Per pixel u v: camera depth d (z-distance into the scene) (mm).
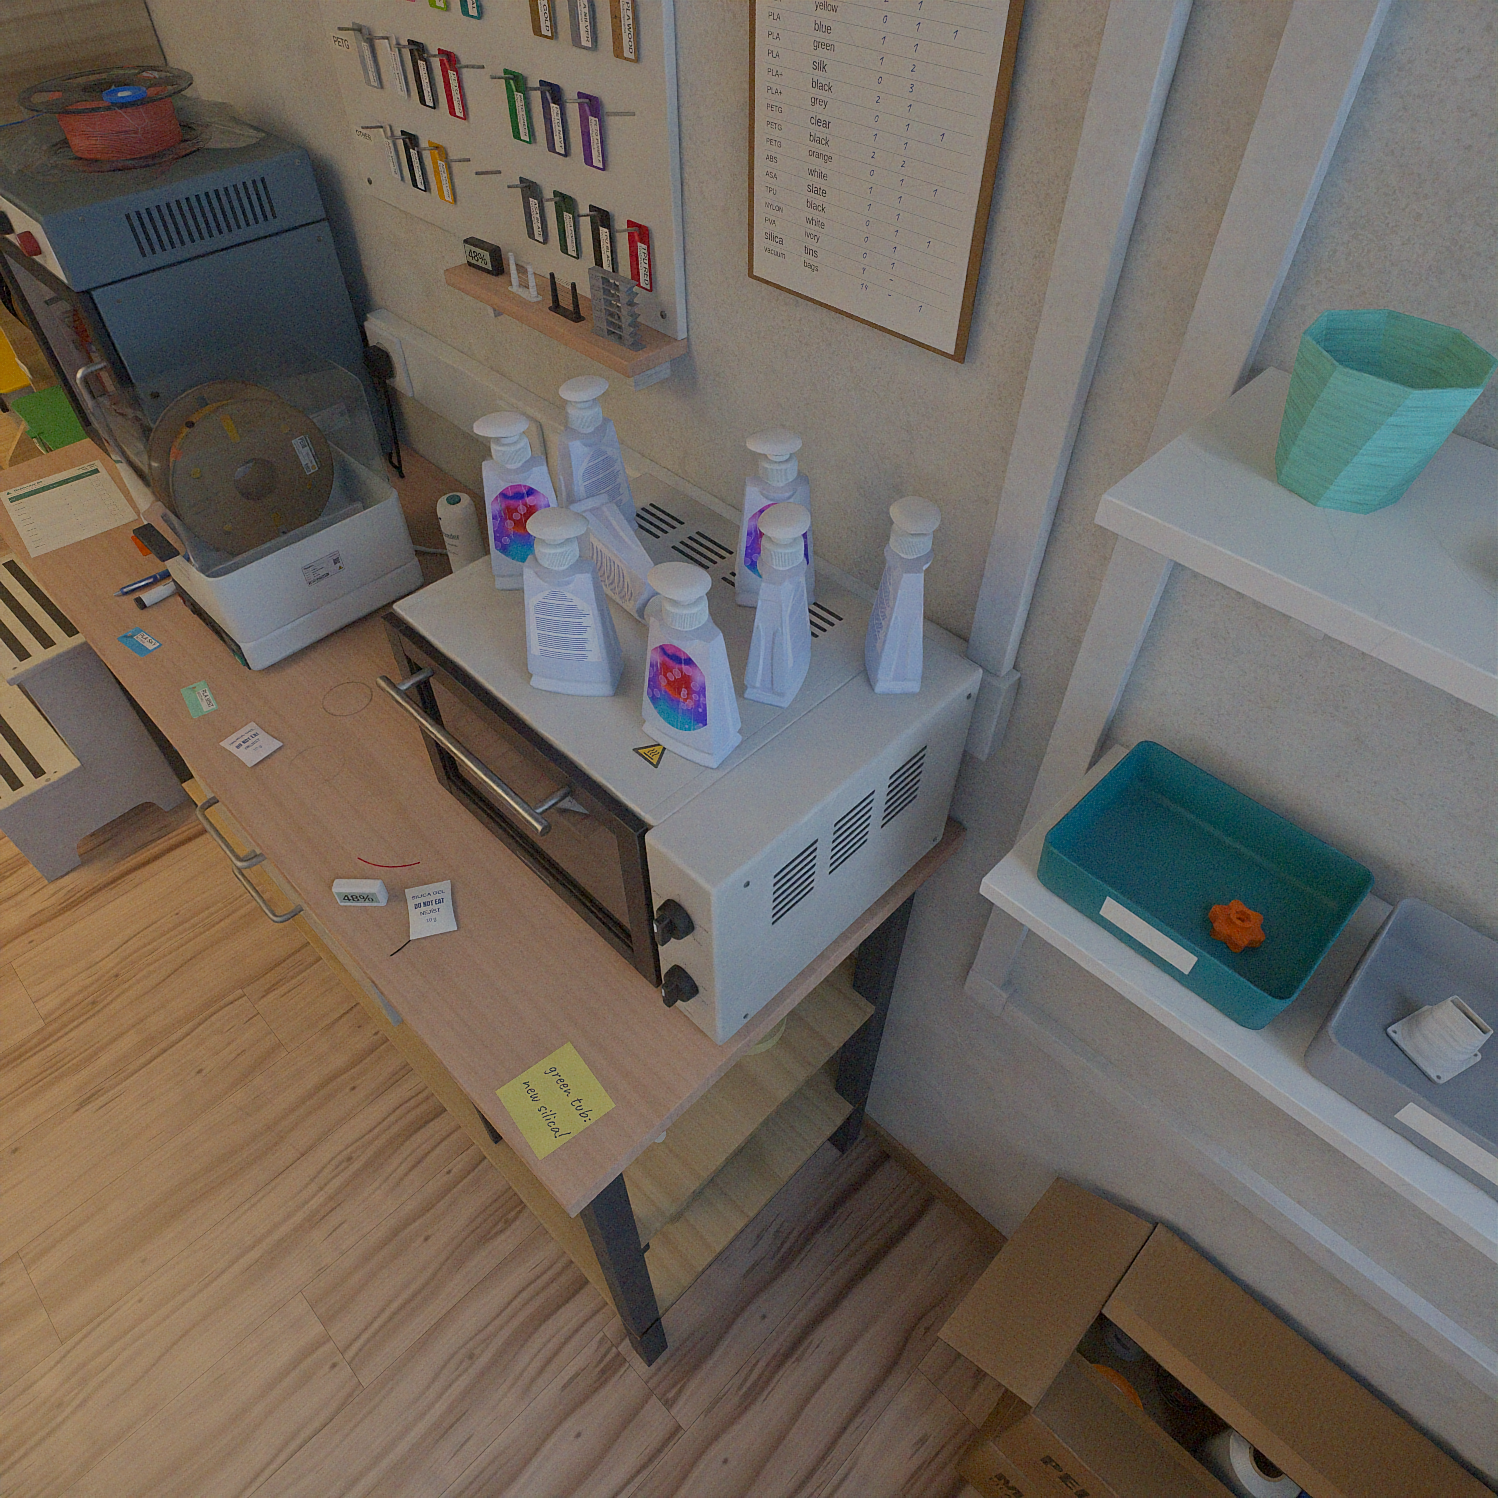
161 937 1990
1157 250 608
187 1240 1603
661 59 785
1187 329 601
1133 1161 1184
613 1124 841
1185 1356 1085
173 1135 1719
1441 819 674
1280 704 716
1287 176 520
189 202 1159
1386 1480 1006
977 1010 1256
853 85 679
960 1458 1389
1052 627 832
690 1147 1174
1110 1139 1195
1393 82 483
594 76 846
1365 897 740
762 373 916
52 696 1883
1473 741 630
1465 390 430
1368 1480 1006
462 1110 1536
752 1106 1208
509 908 987
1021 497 756
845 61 674
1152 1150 1143
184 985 1917
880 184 706
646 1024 904
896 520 726
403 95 1048
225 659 1231
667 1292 1365
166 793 2183
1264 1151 999
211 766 1111
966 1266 1589
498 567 896
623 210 911
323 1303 1543
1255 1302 1122
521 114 931
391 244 1274
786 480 811
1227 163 555
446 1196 1656
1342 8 466
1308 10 476
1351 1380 1069
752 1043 912
